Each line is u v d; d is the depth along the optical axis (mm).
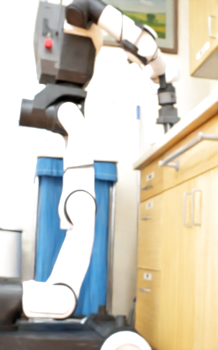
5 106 3022
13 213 2938
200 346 1501
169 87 2138
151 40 1939
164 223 2030
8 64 3063
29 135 3022
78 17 1883
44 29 2010
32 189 2979
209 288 1467
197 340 1533
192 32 2667
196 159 1672
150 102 3196
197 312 1556
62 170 2571
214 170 1494
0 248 2578
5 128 3001
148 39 1935
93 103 3126
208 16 2410
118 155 3106
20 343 1710
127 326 1824
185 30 3318
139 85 3199
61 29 2029
